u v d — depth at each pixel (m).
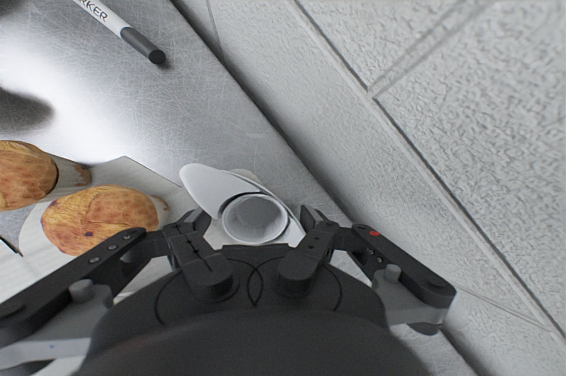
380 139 0.116
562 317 0.096
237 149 0.216
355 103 0.113
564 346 0.108
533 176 0.066
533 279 0.095
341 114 0.131
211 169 0.120
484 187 0.083
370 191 0.172
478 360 0.244
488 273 0.119
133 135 0.203
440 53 0.064
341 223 0.225
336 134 0.153
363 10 0.075
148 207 0.149
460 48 0.059
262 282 0.065
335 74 0.110
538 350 0.130
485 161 0.076
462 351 0.274
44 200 0.158
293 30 0.113
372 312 0.055
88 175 0.188
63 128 0.195
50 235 0.130
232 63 0.240
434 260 0.162
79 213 0.129
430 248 0.154
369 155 0.136
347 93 0.112
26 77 0.194
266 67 0.173
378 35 0.077
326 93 0.128
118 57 0.207
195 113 0.213
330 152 0.185
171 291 0.059
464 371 0.231
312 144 0.207
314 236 0.090
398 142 0.106
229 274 0.058
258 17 0.133
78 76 0.200
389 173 0.132
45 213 0.133
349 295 0.061
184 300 0.056
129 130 0.203
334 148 0.172
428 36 0.064
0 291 0.176
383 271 0.082
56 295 0.055
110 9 0.210
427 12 0.060
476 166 0.080
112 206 0.134
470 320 0.184
